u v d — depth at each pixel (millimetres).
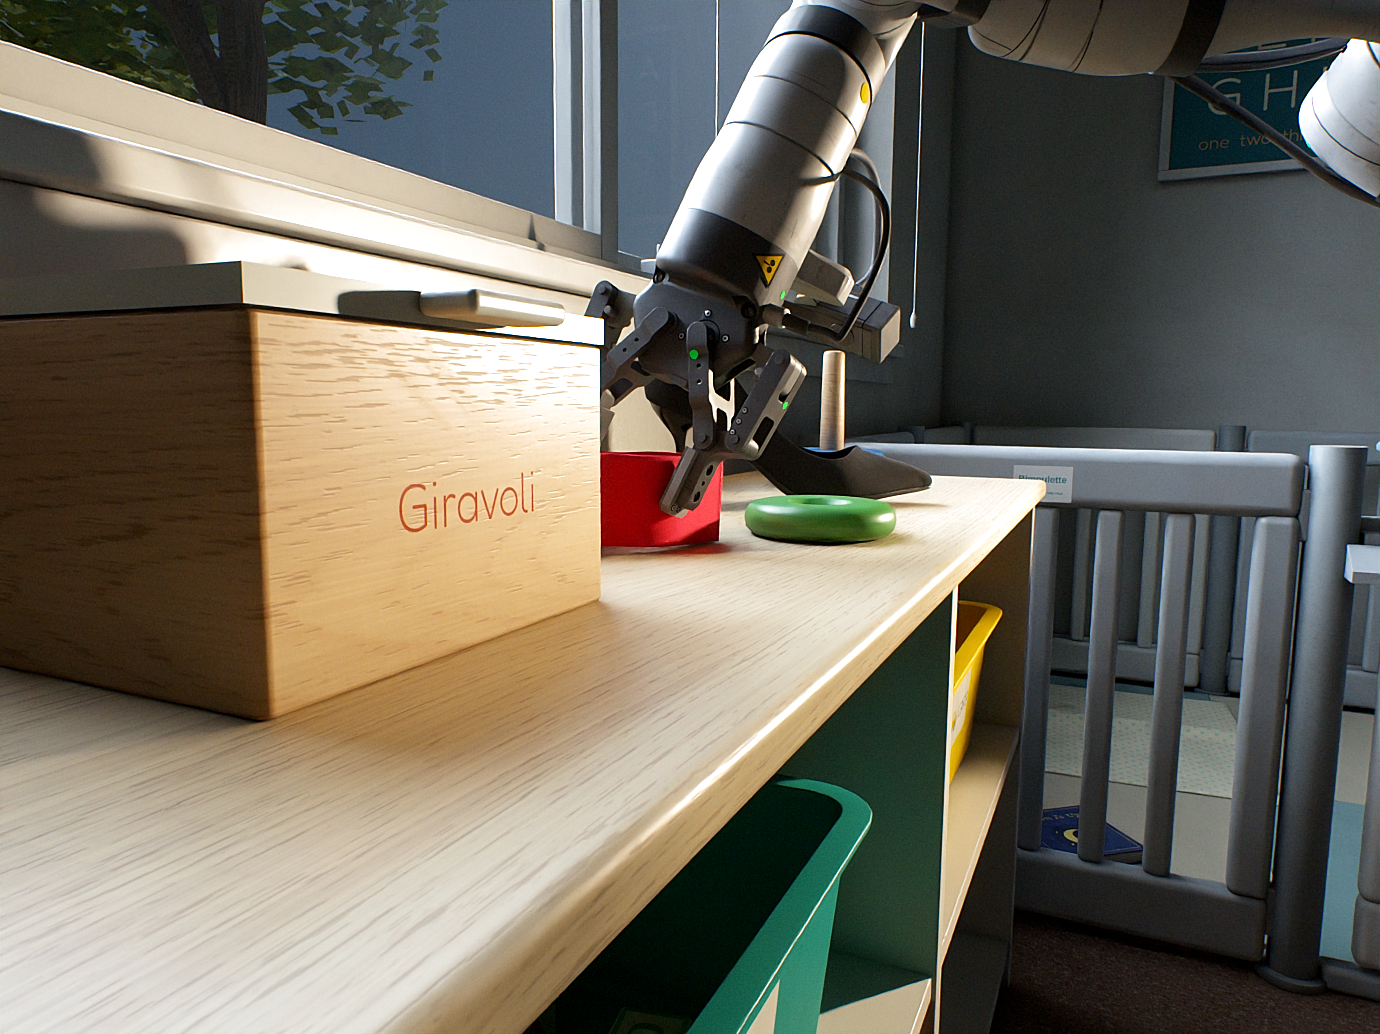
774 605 383
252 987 132
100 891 157
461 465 302
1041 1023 1033
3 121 390
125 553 254
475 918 150
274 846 173
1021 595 1037
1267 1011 1057
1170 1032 1020
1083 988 1095
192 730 233
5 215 409
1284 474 1056
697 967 544
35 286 258
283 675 242
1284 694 1083
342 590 259
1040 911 1226
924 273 2211
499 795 196
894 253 1931
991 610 968
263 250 530
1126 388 2318
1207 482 1089
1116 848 1370
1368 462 2029
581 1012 547
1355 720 2011
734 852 533
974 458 1199
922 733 580
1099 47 496
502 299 281
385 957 139
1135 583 2357
